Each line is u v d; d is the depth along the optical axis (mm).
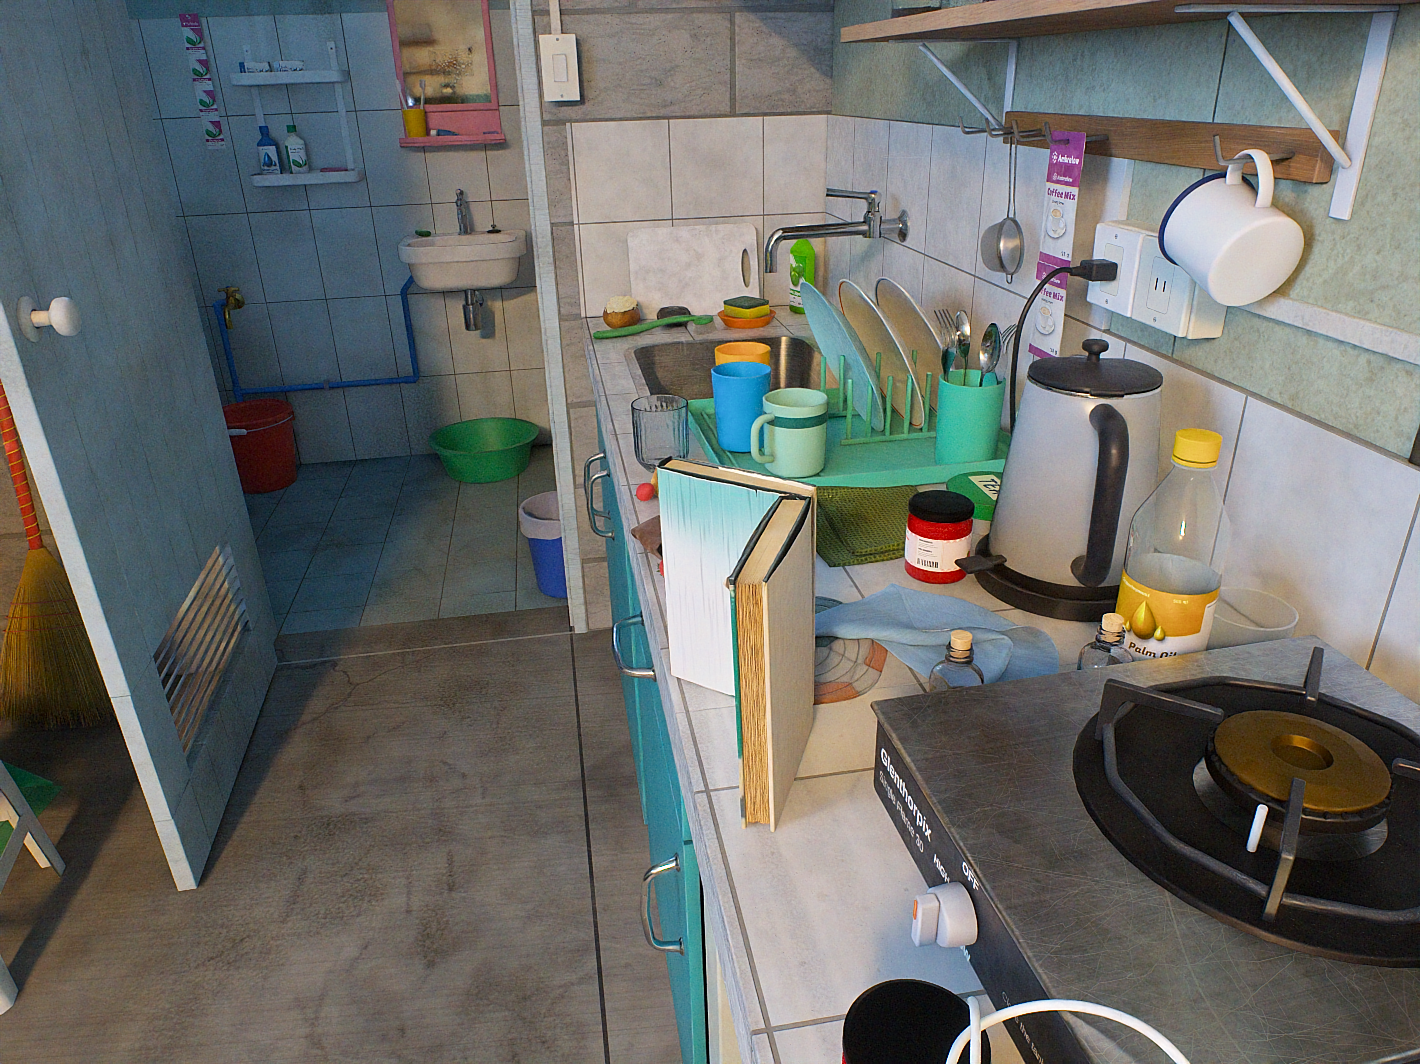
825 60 1994
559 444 2238
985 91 1341
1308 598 822
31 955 1562
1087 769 573
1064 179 1046
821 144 2053
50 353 1359
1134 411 845
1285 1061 403
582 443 2252
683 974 1137
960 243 1446
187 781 1691
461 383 3591
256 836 1809
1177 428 978
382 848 1774
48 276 1376
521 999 1473
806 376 1881
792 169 2064
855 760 728
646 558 1045
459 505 3223
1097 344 881
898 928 583
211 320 3347
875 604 936
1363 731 599
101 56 1646
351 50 3081
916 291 1637
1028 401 893
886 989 451
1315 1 654
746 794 653
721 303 2107
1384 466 732
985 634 847
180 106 3062
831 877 622
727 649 787
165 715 1629
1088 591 899
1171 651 725
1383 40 701
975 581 980
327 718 2147
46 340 1351
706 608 781
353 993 1488
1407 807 538
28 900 1671
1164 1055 407
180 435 1845
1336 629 794
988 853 518
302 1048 1402
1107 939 464
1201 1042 412
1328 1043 409
